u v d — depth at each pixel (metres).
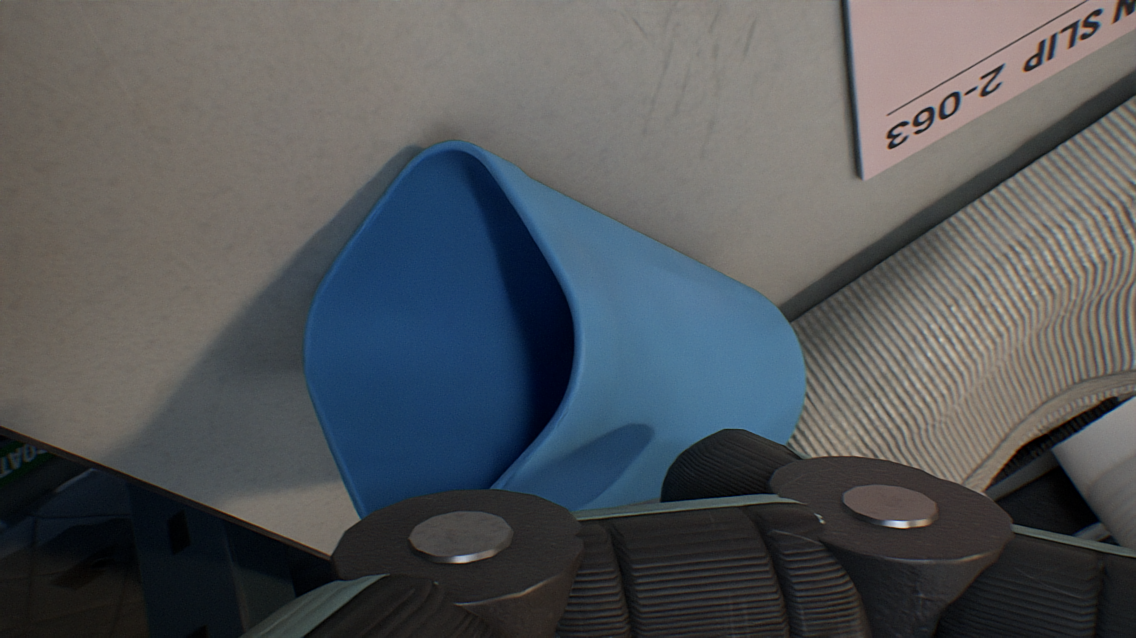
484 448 0.214
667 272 0.195
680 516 0.094
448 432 0.211
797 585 0.088
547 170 0.203
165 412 0.212
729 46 0.198
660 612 0.086
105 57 0.149
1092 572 0.086
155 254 0.179
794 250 0.264
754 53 0.202
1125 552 0.090
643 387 0.169
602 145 0.204
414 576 0.084
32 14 0.141
